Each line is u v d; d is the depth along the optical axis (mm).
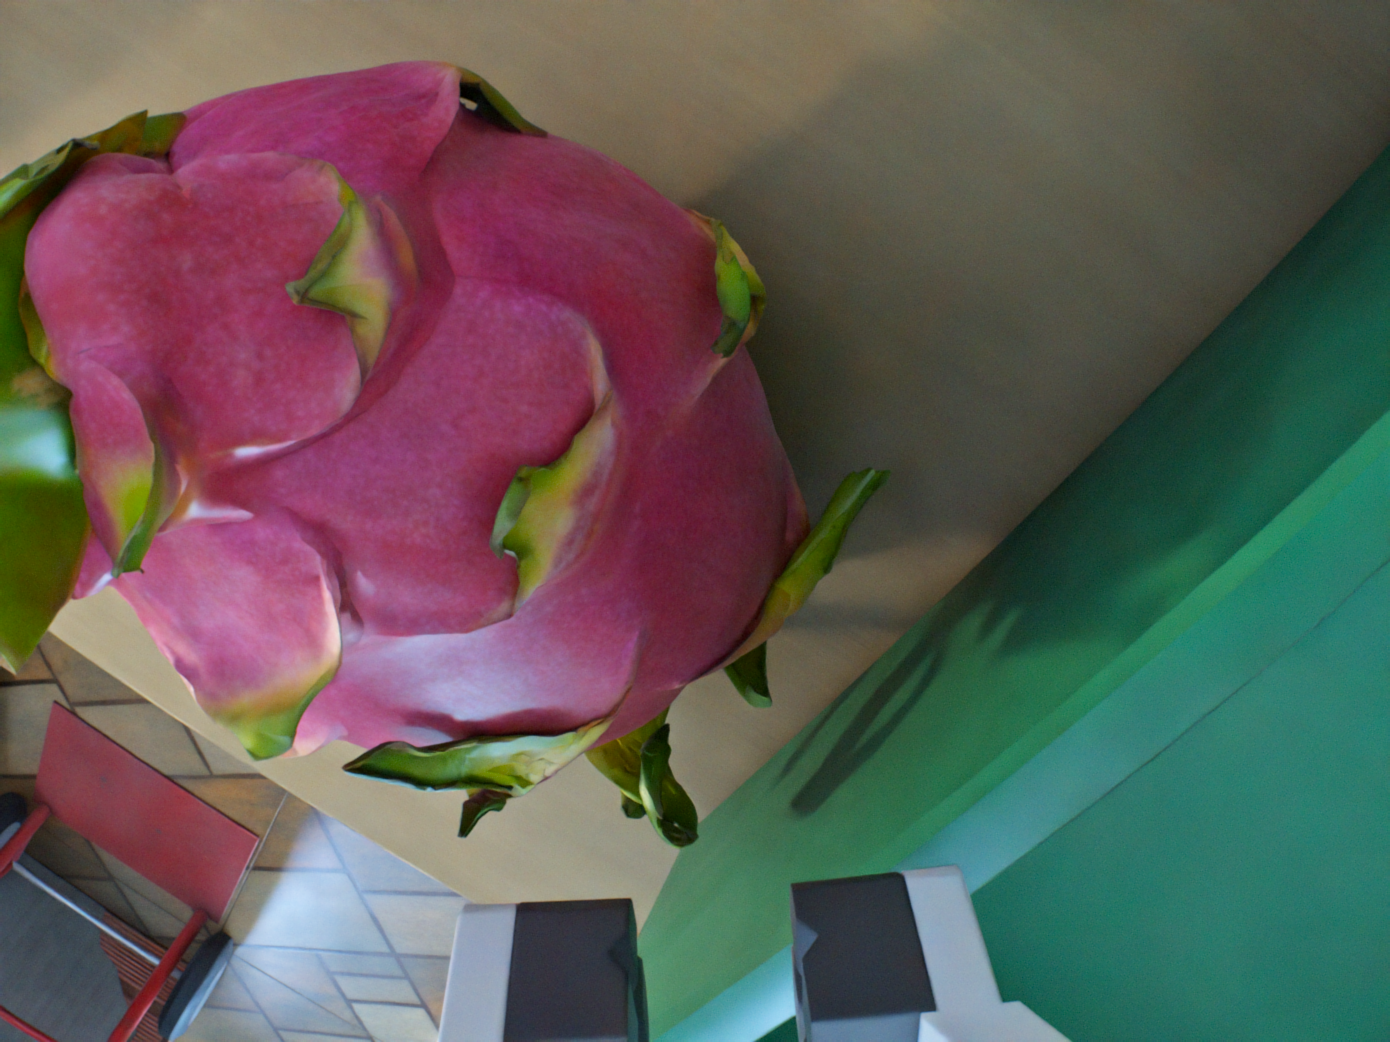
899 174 147
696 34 143
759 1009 120
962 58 137
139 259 71
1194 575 103
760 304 113
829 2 137
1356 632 160
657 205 115
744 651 131
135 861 1696
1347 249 117
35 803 1704
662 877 220
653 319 103
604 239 101
